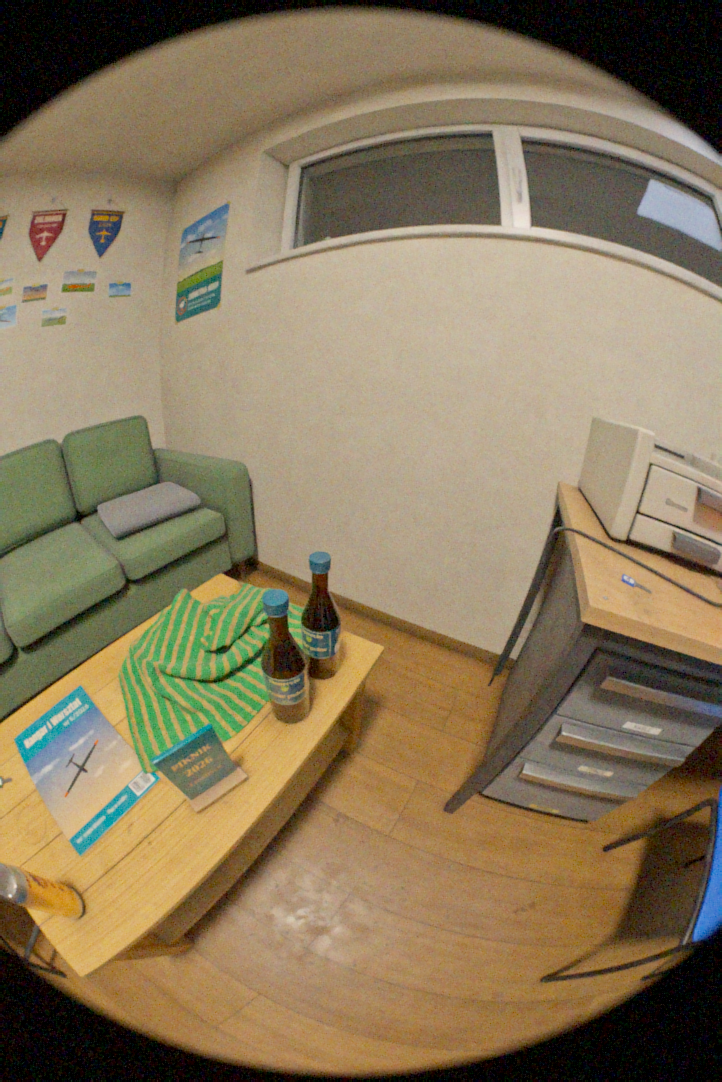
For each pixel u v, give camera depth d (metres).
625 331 0.501
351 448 1.087
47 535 0.965
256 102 0.350
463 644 1.154
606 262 0.431
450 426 0.885
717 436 0.438
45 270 0.622
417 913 0.378
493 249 0.581
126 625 0.953
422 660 1.148
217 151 0.670
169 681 0.474
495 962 0.202
